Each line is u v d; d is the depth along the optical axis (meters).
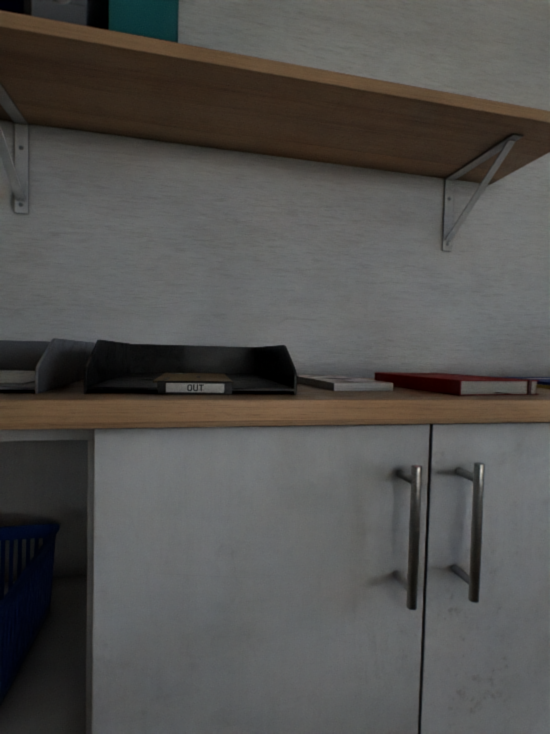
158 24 0.633
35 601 0.655
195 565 0.469
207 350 0.845
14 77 0.688
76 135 0.850
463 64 1.033
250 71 0.659
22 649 0.607
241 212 0.929
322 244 0.973
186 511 0.464
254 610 0.486
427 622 0.537
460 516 0.542
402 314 1.025
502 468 0.553
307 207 0.962
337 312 0.988
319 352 0.983
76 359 0.657
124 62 0.646
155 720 0.466
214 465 0.469
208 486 0.468
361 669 0.520
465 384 0.584
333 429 0.498
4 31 0.588
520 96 1.073
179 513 0.463
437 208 1.034
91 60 0.643
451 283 1.051
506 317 1.091
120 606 0.453
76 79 0.689
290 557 0.493
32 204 0.838
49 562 0.717
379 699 0.527
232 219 0.926
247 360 0.862
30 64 0.656
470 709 0.557
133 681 0.459
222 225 0.921
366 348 1.008
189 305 0.913
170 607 0.465
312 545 0.499
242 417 0.461
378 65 0.985
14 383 0.492
